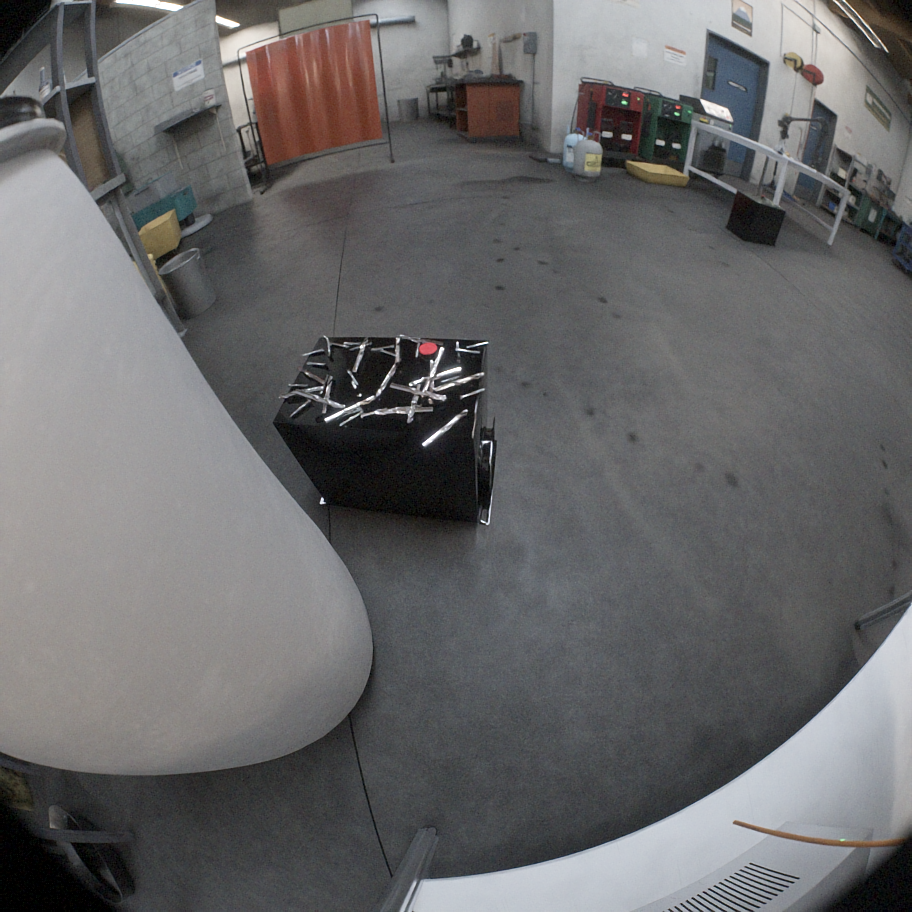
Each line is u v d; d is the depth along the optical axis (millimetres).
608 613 730
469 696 636
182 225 2969
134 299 178
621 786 478
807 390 1129
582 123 2997
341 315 1449
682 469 948
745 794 278
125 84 1357
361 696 632
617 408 1092
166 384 202
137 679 127
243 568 255
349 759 539
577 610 741
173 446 196
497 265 1655
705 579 751
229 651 217
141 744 120
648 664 647
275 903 225
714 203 2670
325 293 1576
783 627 633
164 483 180
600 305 1437
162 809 330
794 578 706
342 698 442
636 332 1325
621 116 2859
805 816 184
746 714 522
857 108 2203
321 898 274
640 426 1047
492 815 464
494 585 788
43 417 91
